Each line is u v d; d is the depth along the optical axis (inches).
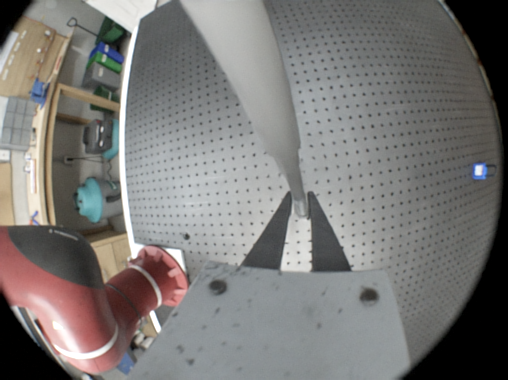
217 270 2.51
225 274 2.41
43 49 33.18
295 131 2.60
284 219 5.20
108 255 42.83
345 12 13.11
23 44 23.40
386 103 12.30
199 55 18.39
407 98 11.48
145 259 17.50
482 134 7.35
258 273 2.37
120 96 66.10
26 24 20.69
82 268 6.09
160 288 15.08
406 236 11.27
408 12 10.07
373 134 12.79
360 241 12.83
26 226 4.69
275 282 2.16
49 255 4.78
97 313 5.86
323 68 14.20
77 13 43.26
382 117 12.47
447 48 8.51
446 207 9.69
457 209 9.03
